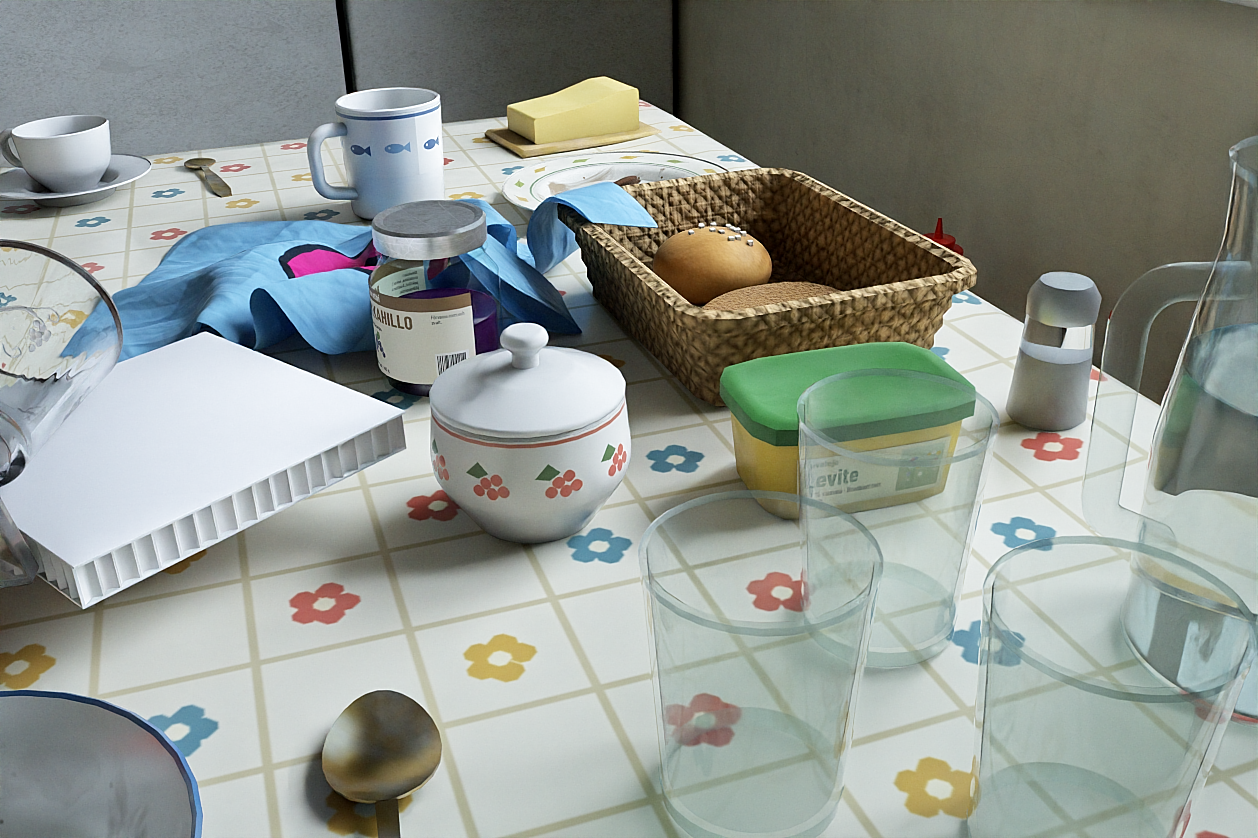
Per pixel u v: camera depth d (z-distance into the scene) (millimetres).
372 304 645
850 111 1671
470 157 1106
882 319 634
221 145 2021
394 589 499
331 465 519
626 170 1016
